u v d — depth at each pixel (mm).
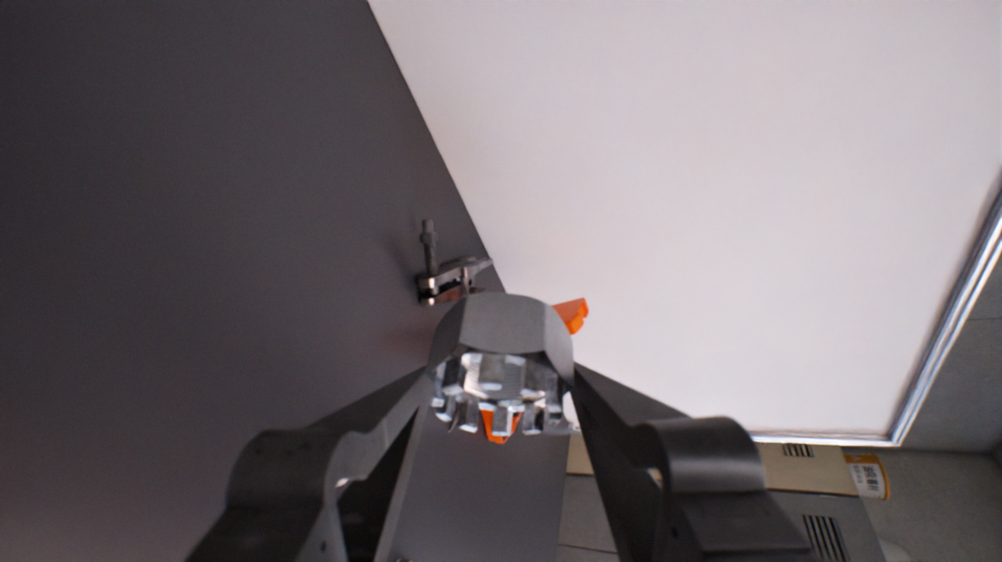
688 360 929
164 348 298
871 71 494
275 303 384
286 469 78
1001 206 553
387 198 555
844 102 522
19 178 242
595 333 936
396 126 593
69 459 248
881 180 576
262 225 380
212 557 67
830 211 622
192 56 339
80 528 249
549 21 531
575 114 606
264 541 70
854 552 1358
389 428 110
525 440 915
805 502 1506
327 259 447
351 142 502
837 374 855
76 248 261
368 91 543
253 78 389
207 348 325
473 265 653
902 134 532
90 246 267
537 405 146
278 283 389
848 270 684
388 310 532
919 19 453
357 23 538
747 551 67
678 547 76
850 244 651
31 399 236
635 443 94
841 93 516
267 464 78
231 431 335
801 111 539
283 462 79
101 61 283
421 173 640
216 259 339
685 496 77
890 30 465
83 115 271
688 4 488
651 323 873
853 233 638
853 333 772
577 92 584
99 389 263
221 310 338
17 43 247
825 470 1561
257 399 358
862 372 836
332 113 478
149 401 287
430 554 558
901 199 587
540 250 801
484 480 720
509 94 607
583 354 1000
